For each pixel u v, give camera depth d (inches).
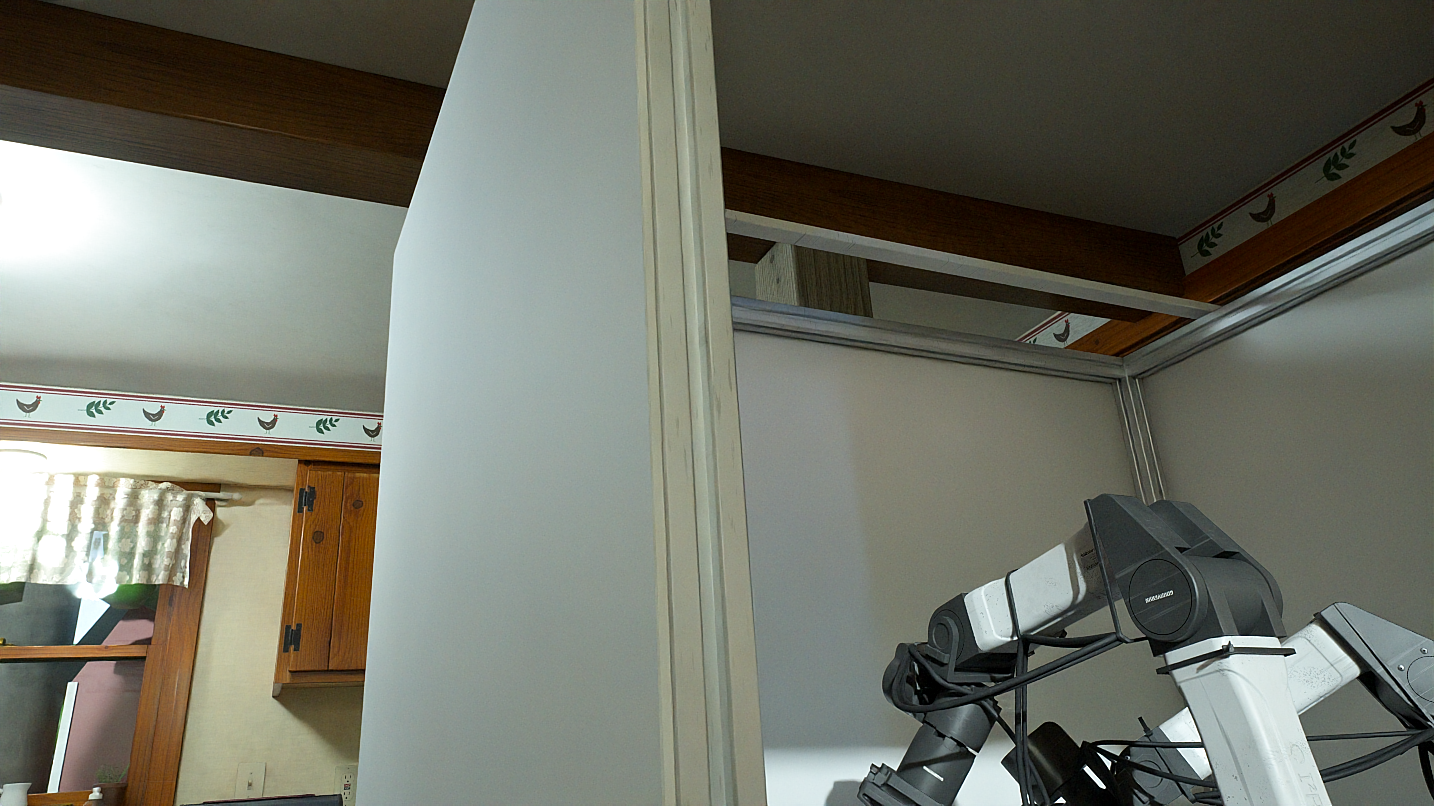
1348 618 37.29
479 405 31.60
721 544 17.61
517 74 31.50
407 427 45.66
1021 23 64.39
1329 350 65.63
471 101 38.89
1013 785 62.69
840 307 72.76
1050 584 34.10
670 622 16.73
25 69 56.53
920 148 76.08
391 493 48.17
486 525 28.89
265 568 120.05
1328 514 64.57
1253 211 84.04
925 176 79.58
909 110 71.77
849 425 67.34
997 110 72.42
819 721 58.73
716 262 19.75
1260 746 27.11
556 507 22.63
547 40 28.22
